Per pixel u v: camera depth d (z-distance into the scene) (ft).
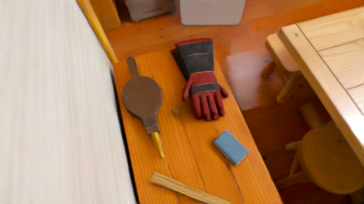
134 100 2.624
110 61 3.213
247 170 2.313
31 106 0.944
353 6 6.568
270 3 6.714
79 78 1.679
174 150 2.436
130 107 2.583
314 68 2.631
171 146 2.457
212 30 6.276
